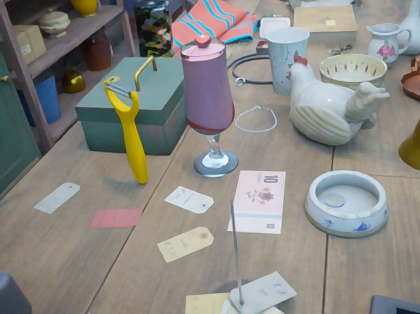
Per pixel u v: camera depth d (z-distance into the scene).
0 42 2.244
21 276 0.524
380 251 0.503
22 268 0.535
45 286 0.508
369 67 0.832
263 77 0.915
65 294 0.496
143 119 0.675
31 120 2.554
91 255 0.542
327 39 1.036
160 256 0.529
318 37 1.037
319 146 0.688
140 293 0.487
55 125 2.577
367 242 0.516
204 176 0.653
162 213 0.594
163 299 0.477
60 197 0.643
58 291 0.500
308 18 1.112
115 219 0.591
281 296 0.447
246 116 0.788
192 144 0.728
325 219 0.527
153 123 0.675
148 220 0.585
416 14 0.895
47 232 0.584
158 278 0.502
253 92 0.863
